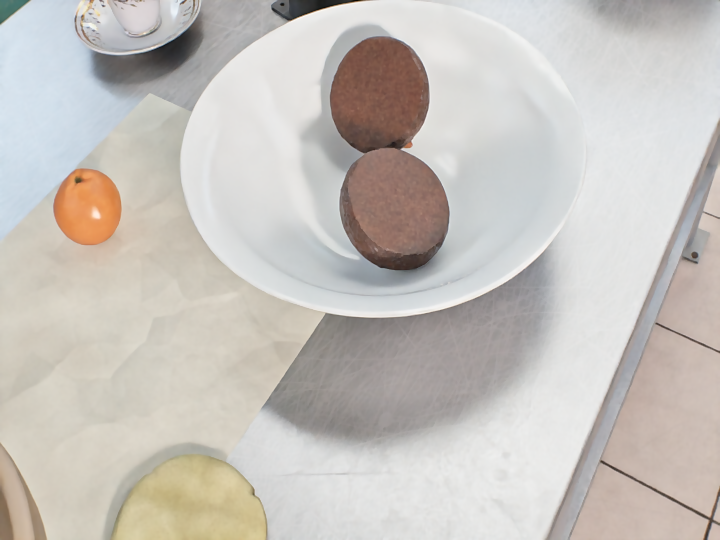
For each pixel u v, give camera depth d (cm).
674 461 155.4
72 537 55.8
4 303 68.3
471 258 64.0
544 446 57.7
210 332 65.3
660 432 159.1
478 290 56.1
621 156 74.2
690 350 169.7
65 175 77.1
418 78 70.6
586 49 83.5
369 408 60.4
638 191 71.6
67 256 71.0
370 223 63.1
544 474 56.5
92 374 63.6
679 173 72.5
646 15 86.3
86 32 87.1
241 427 60.0
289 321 65.5
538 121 68.6
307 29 75.7
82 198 68.3
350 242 68.6
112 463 58.9
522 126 69.9
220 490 56.1
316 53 75.7
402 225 64.0
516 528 54.4
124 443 59.8
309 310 66.0
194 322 66.0
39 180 76.9
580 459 57.2
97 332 65.9
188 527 54.6
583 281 66.1
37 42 89.9
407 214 64.6
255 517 54.9
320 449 58.6
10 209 74.8
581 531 148.5
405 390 61.1
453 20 75.1
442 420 59.4
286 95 74.5
